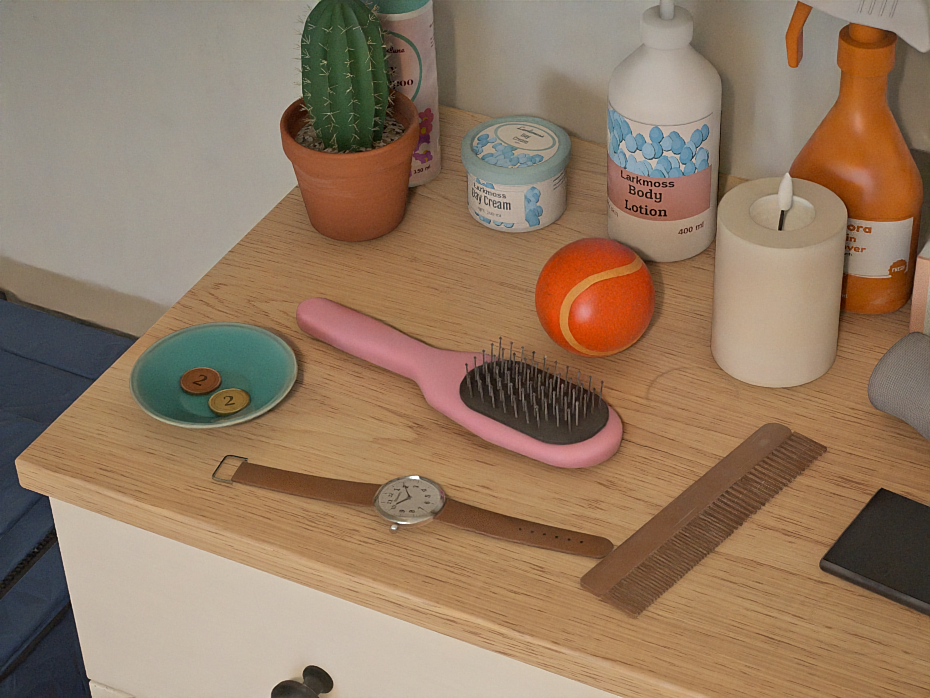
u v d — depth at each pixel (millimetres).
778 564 1139
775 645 1092
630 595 1121
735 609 1114
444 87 1542
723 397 1252
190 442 1238
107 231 1809
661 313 1319
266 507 1191
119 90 1704
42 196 1823
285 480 1204
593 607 1119
